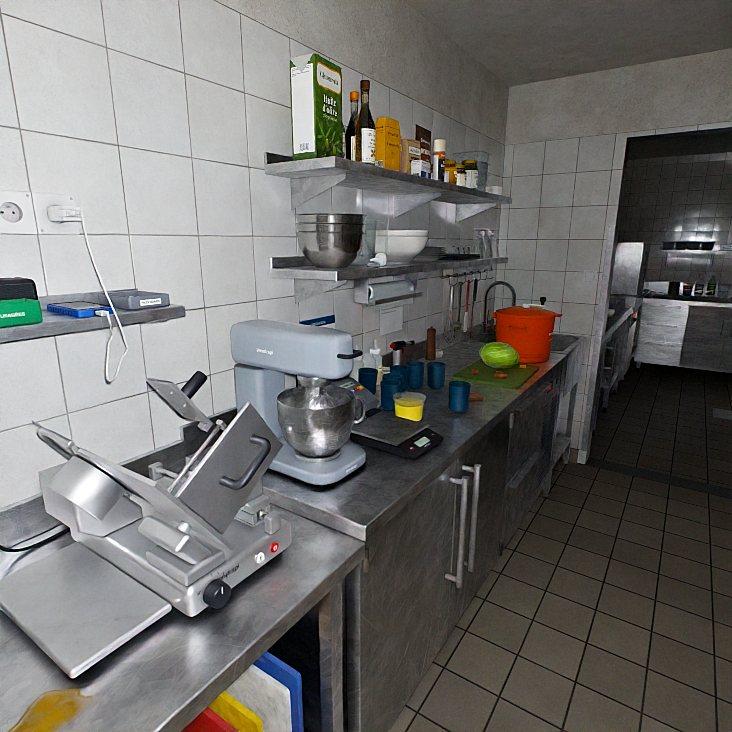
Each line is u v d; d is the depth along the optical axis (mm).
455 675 1718
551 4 2029
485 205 2609
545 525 2627
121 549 922
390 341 2310
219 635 811
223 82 1338
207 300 1398
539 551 2406
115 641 763
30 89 969
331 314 1896
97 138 1087
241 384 1356
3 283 902
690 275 5780
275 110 1508
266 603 883
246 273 1505
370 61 1871
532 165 3130
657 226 5861
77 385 1128
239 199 1442
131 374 1236
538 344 2435
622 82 2769
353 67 1791
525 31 2290
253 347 1283
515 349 2461
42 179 1009
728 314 5093
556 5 2037
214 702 1103
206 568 844
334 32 1680
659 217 5830
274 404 1378
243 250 1482
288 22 1501
